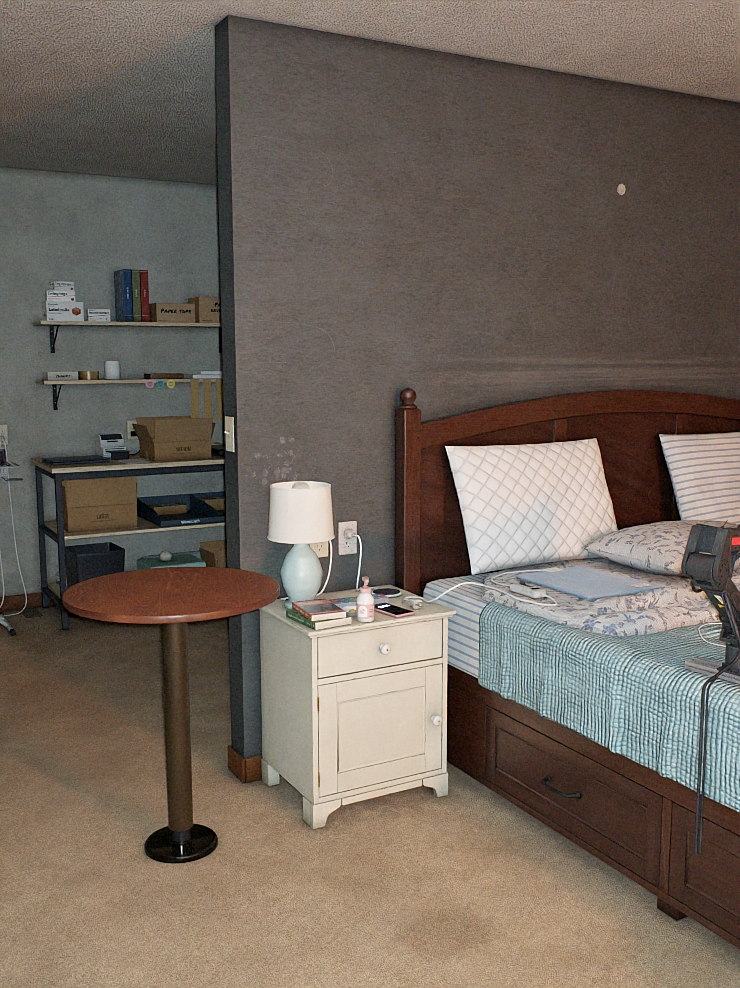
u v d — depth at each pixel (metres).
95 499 5.262
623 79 3.670
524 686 2.903
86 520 5.260
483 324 3.545
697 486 3.853
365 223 3.270
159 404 5.866
